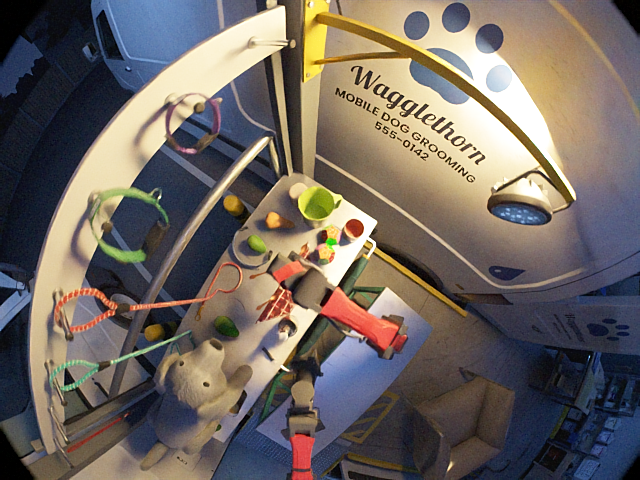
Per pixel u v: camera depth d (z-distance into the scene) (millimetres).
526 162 424
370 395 777
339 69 551
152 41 632
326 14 248
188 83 209
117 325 1209
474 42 265
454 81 257
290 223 823
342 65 531
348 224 871
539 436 1390
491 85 332
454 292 1556
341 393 770
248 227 835
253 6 394
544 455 1120
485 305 1455
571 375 1273
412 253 1447
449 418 1030
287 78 421
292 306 795
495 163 510
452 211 823
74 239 154
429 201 874
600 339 503
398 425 1426
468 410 1042
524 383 1577
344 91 624
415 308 1640
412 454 1148
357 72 532
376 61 466
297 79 411
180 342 715
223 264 789
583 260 437
